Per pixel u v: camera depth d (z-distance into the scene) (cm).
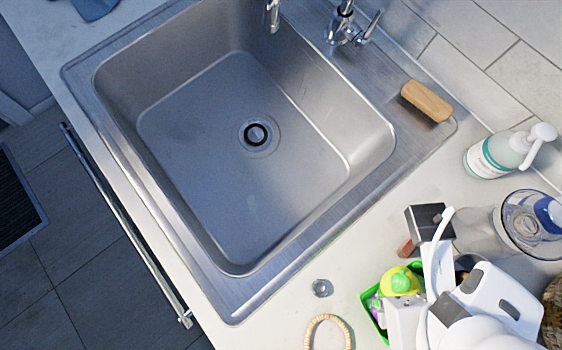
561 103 59.6
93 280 146.8
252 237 90.7
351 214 68.0
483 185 70.1
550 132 55.7
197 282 64.0
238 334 61.2
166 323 141.0
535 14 54.8
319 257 65.6
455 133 73.9
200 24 92.6
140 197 69.6
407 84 74.0
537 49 57.6
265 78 107.1
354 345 60.5
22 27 84.5
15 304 143.9
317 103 94.0
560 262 65.1
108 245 151.7
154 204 68.9
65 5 86.7
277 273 64.4
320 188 95.1
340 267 64.9
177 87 105.8
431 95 73.1
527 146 59.6
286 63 95.6
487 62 66.0
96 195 159.4
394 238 66.7
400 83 78.1
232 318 61.7
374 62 80.0
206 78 107.2
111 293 145.0
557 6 52.0
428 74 78.9
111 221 155.3
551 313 57.7
